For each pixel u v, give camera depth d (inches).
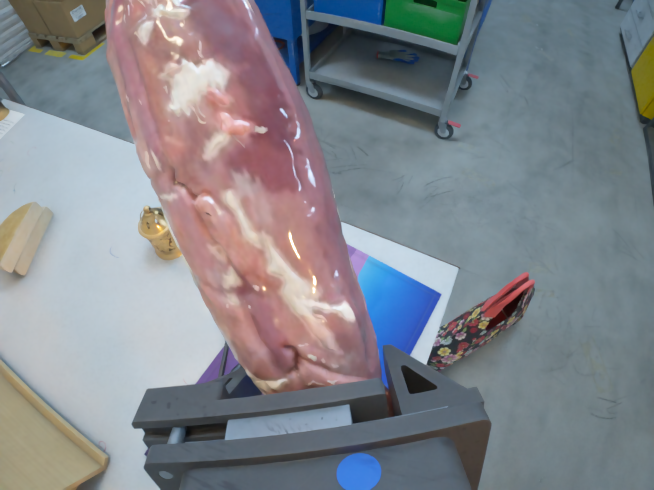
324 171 5.22
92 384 18.18
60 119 29.83
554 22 103.75
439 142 71.35
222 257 4.81
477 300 54.43
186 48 4.17
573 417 45.11
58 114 78.95
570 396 46.64
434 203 63.61
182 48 4.17
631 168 69.55
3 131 29.58
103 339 19.53
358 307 5.60
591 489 39.91
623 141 73.99
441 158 69.11
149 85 4.26
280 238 4.80
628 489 39.39
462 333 41.13
